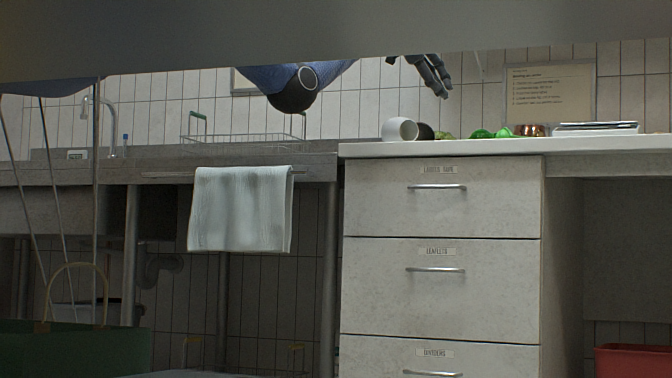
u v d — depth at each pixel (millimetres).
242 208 2457
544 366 2226
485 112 2931
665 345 2655
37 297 3559
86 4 1032
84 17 1085
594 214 2739
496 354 2221
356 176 2409
